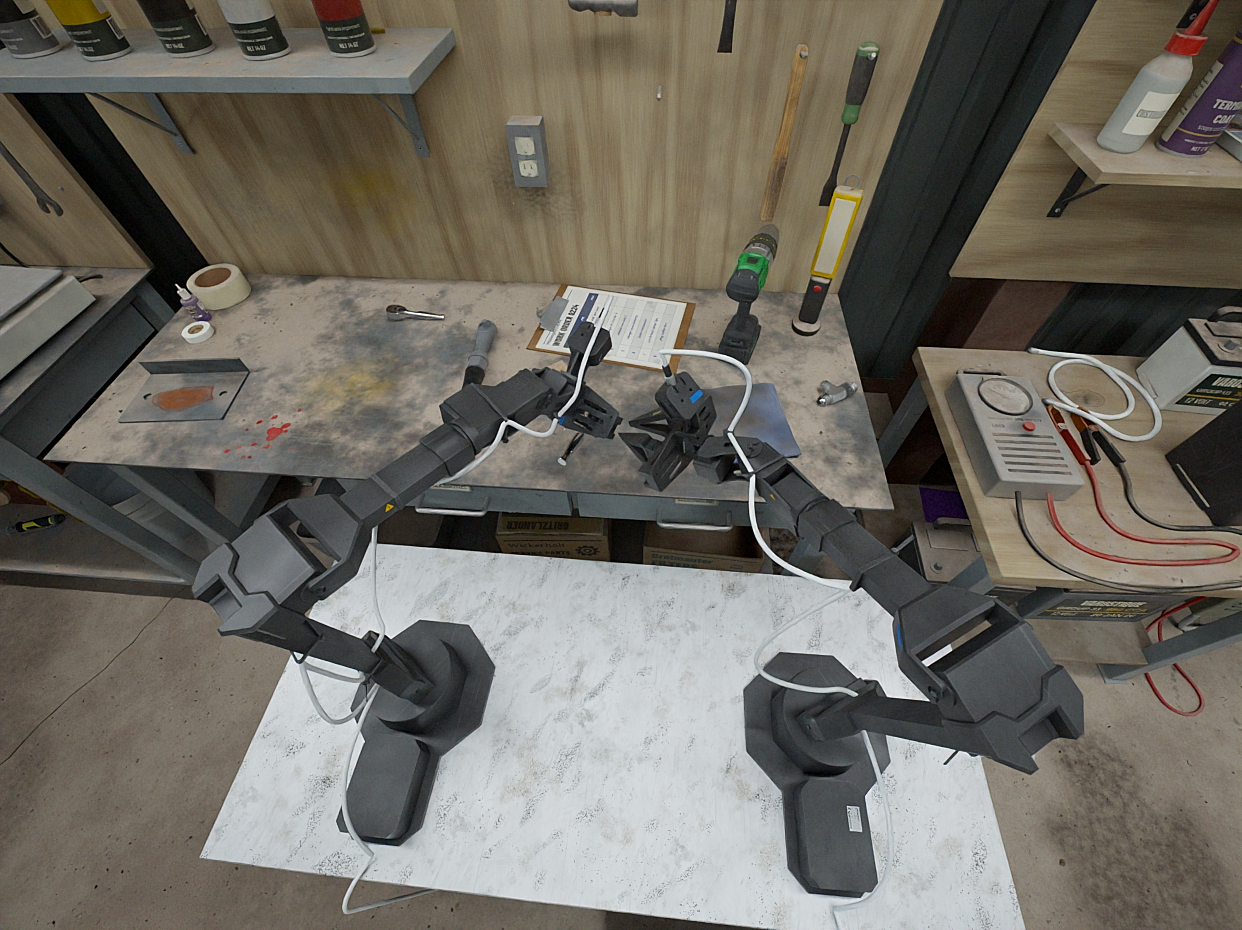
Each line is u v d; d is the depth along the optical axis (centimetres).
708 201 103.6
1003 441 104.2
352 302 118.1
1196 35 69.9
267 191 108.6
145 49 79.7
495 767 74.4
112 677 155.4
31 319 106.4
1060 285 114.8
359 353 107.9
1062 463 100.9
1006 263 109.7
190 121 98.3
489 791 72.7
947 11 94.6
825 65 84.1
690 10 79.8
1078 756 140.5
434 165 101.8
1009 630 40.9
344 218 112.4
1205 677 152.0
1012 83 104.6
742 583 90.7
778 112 90.1
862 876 62.5
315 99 93.7
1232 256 104.5
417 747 71.3
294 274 125.3
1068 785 136.6
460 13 82.2
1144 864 126.4
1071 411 114.3
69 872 127.6
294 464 91.0
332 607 88.8
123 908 123.4
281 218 113.5
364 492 51.0
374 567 65.6
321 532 47.3
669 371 59.6
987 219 102.6
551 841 69.2
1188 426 114.4
